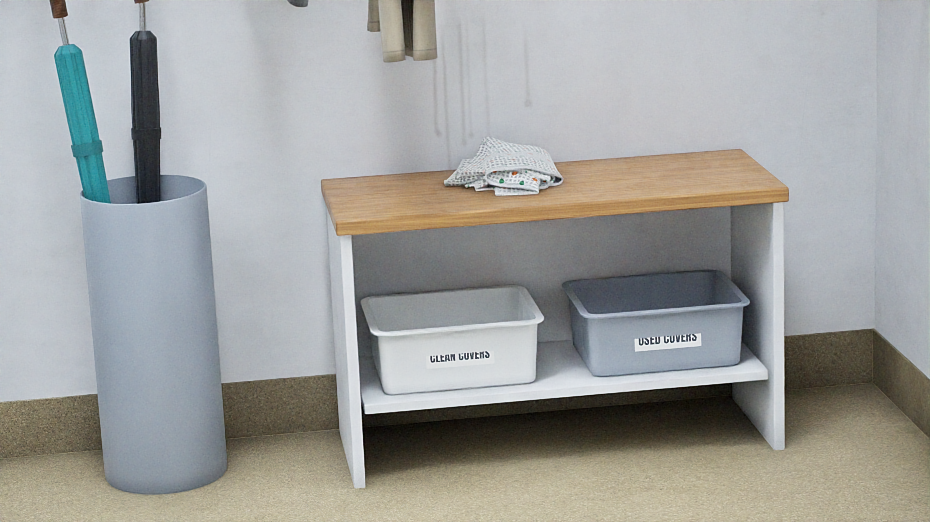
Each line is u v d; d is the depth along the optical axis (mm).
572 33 3728
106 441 3606
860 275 3916
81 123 3497
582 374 3652
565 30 3725
